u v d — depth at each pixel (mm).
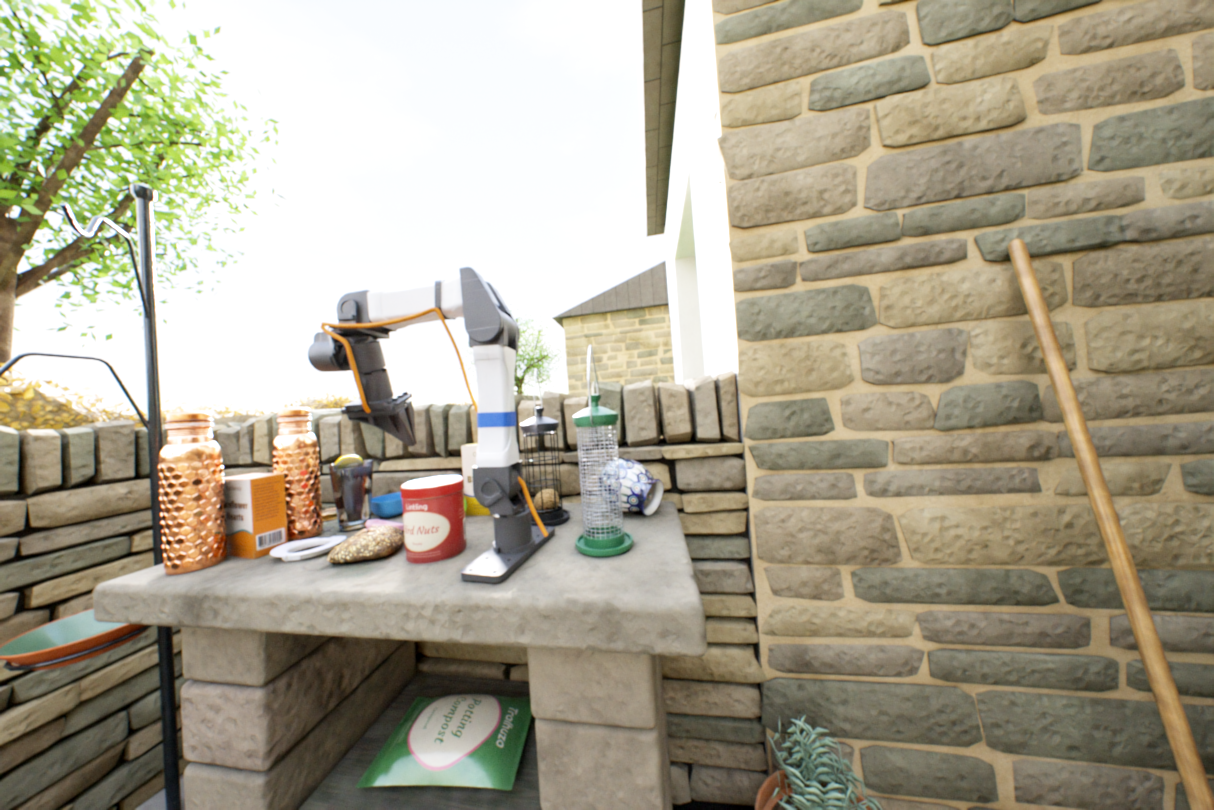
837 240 791
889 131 772
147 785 961
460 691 864
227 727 594
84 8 3972
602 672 466
